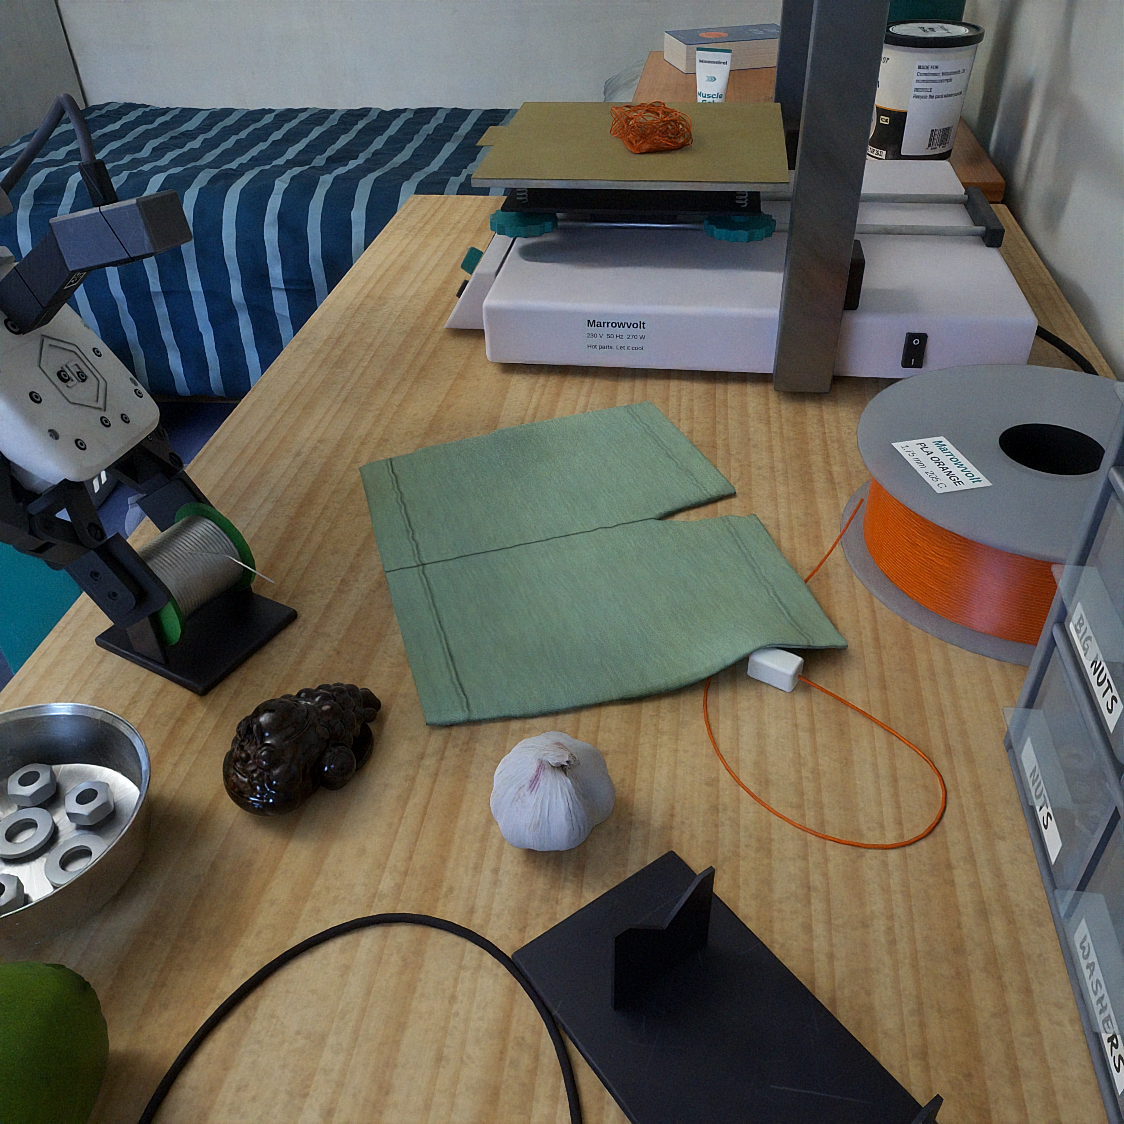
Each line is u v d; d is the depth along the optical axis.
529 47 2.648
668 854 0.405
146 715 0.485
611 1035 0.346
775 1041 0.343
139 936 0.389
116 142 2.357
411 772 0.451
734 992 0.357
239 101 2.844
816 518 0.599
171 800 0.443
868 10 0.561
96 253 0.421
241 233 1.988
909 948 0.376
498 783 0.406
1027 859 0.405
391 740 0.467
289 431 0.703
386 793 0.442
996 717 0.467
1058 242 0.932
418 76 2.733
